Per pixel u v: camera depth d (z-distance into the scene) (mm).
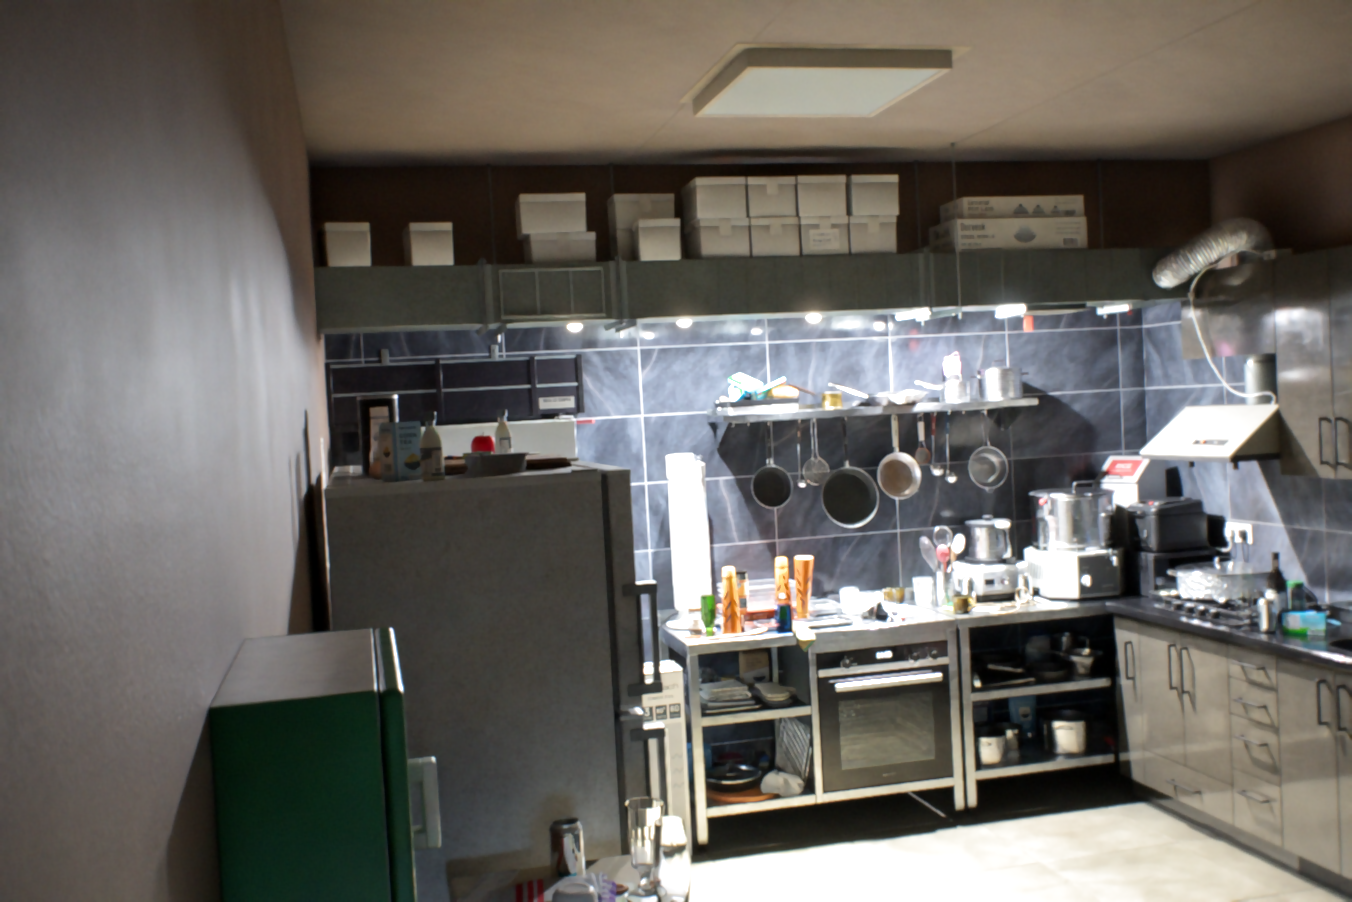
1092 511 6015
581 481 2910
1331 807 4618
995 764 5855
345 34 3375
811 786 6213
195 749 874
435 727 2848
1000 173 5768
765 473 6058
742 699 5657
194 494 952
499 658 2877
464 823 2868
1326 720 4616
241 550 1287
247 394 1474
